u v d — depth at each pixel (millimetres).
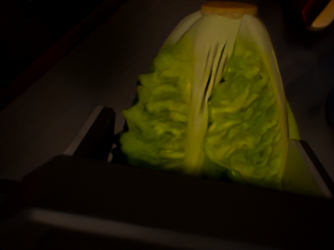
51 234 80
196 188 96
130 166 100
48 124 272
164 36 280
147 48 279
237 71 145
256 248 82
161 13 270
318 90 399
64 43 265
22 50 373
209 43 146
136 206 87
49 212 82
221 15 148
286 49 346
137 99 175
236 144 146
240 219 89
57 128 277
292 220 91
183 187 96
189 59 149
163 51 167
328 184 128
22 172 282
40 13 435
